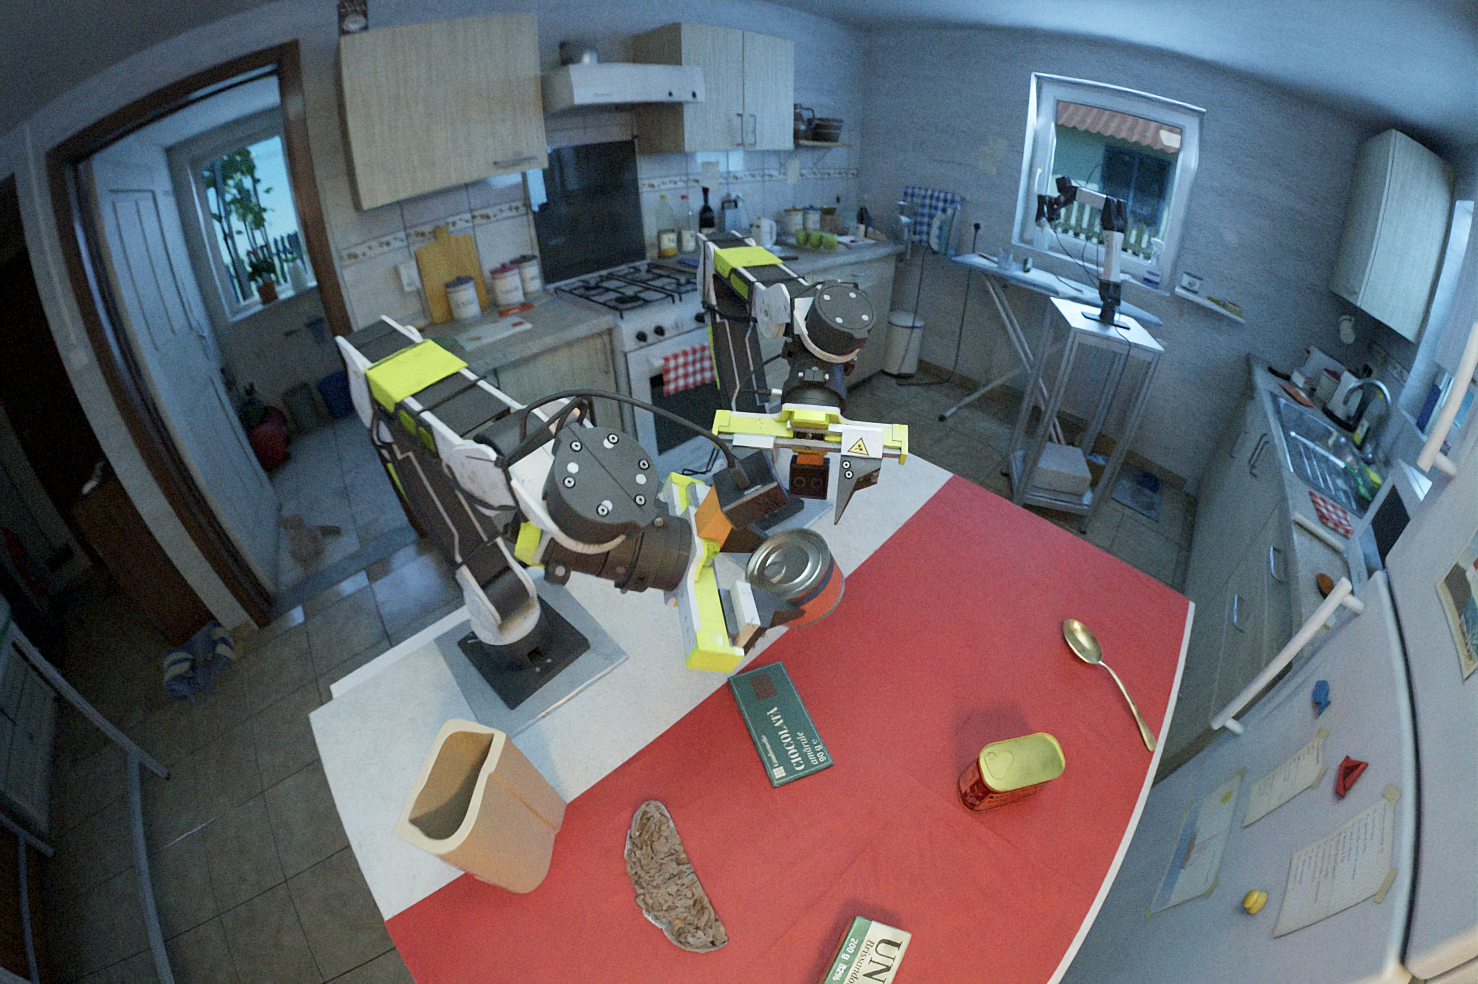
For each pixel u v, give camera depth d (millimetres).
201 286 1912
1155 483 2168
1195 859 400
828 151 2412
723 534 358
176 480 1078
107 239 650
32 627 829
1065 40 1529
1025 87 1825
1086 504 1844
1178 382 1963
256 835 856
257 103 1505
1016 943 338
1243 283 1495
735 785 518
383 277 1403
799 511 879
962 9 1528
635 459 295
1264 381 1321
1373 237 685
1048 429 1711
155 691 1117
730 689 622
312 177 1052
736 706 602
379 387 355
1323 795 233
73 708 859
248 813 902
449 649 643
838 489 450
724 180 2199
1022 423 2068
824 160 2562
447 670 626
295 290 2388
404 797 470
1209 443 1934
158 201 998
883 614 711
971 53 1905
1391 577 270
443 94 1016
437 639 655
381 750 514
